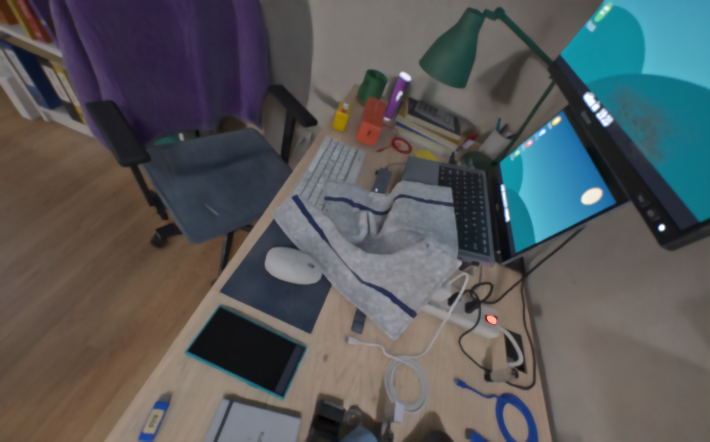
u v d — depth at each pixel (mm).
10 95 1251
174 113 897
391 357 459
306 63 1092
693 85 294
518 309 625
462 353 514
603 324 496
